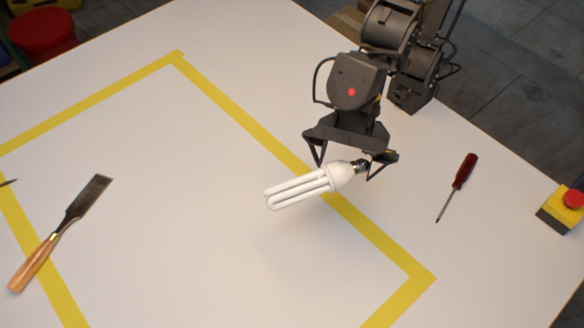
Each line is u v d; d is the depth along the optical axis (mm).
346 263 846
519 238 878
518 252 861
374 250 862
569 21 2419
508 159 992
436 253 859
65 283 817
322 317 786
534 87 2115
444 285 821
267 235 879
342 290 815
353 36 2014
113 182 948
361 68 559
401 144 1014
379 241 873
